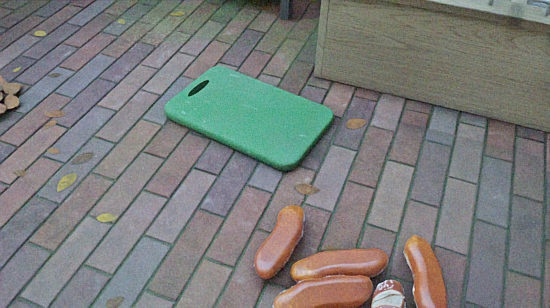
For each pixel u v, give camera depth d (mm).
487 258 997
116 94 1366
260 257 933
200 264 984
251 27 1632
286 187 1126
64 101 1342
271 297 929
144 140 1234
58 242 1015
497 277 967
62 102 1338
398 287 908
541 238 1034
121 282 949
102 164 1174
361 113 1320
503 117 1289
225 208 1081
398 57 1293
